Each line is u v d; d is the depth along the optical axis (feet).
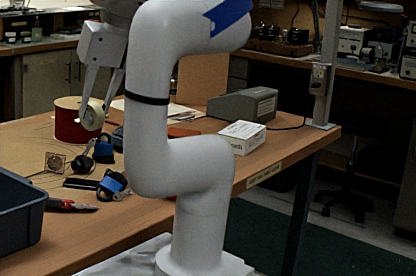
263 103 5.860
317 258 8.398
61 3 13.842
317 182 11.377
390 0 10.185
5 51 10.221
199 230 2.627
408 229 8.680
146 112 2.353
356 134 9.201
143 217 3.864
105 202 4.104
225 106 6.023
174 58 2.309
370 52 9.479
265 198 10.671
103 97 12.277
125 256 3.337
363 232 9.176
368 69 9.008
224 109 6.039
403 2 9.997
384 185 10.897
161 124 2.348
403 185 8.607
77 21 12.714
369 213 9.881
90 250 3.433
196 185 2.520
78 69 11.607
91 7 13.489
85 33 3.284
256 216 9.907
